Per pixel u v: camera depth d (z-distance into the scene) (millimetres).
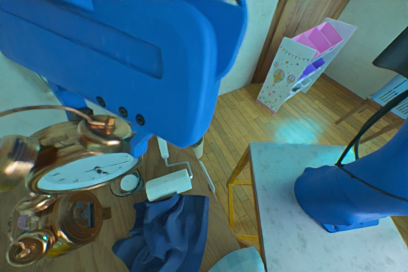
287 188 422
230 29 63
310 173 403
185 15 56
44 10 83
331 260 334
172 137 88
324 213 343
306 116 1494
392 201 216
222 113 1536
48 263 280
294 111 1534
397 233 359
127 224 313
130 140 126
